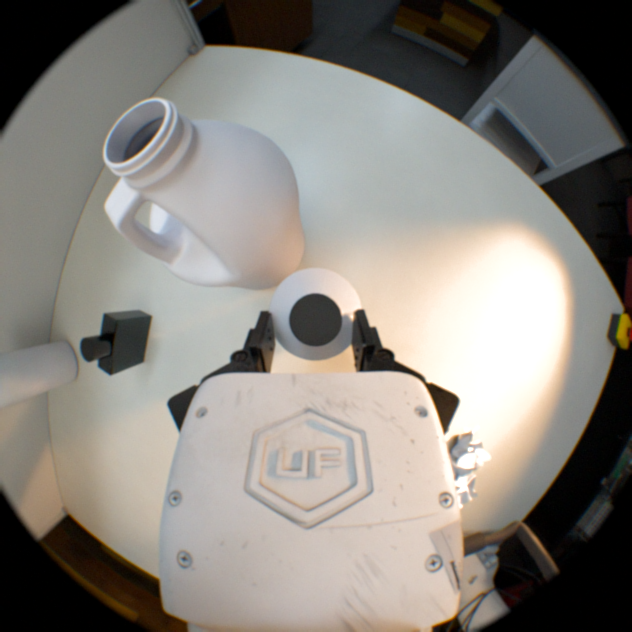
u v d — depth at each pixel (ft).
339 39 3.325
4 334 0.639
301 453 0.225
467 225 0.993
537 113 1.556
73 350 1.050
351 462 0.214
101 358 0.722
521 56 1.026
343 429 0.245
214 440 0.233
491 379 1.037
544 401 1.046
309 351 0.564
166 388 1.052
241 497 0.178
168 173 0.253
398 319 1.022
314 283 0.544
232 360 0.412
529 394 1.043
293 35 2.687
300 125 0.971
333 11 3.216
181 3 0.480
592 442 2.912
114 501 1.127
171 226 0.495
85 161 0.827
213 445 0.228
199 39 0.833
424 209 0.992
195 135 0.259
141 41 0.556
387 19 3.214
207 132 0.284
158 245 0.415
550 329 1.018
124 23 0.369
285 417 0.261
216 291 1.022
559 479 3.325
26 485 0.708
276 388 0.299
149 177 0.244
